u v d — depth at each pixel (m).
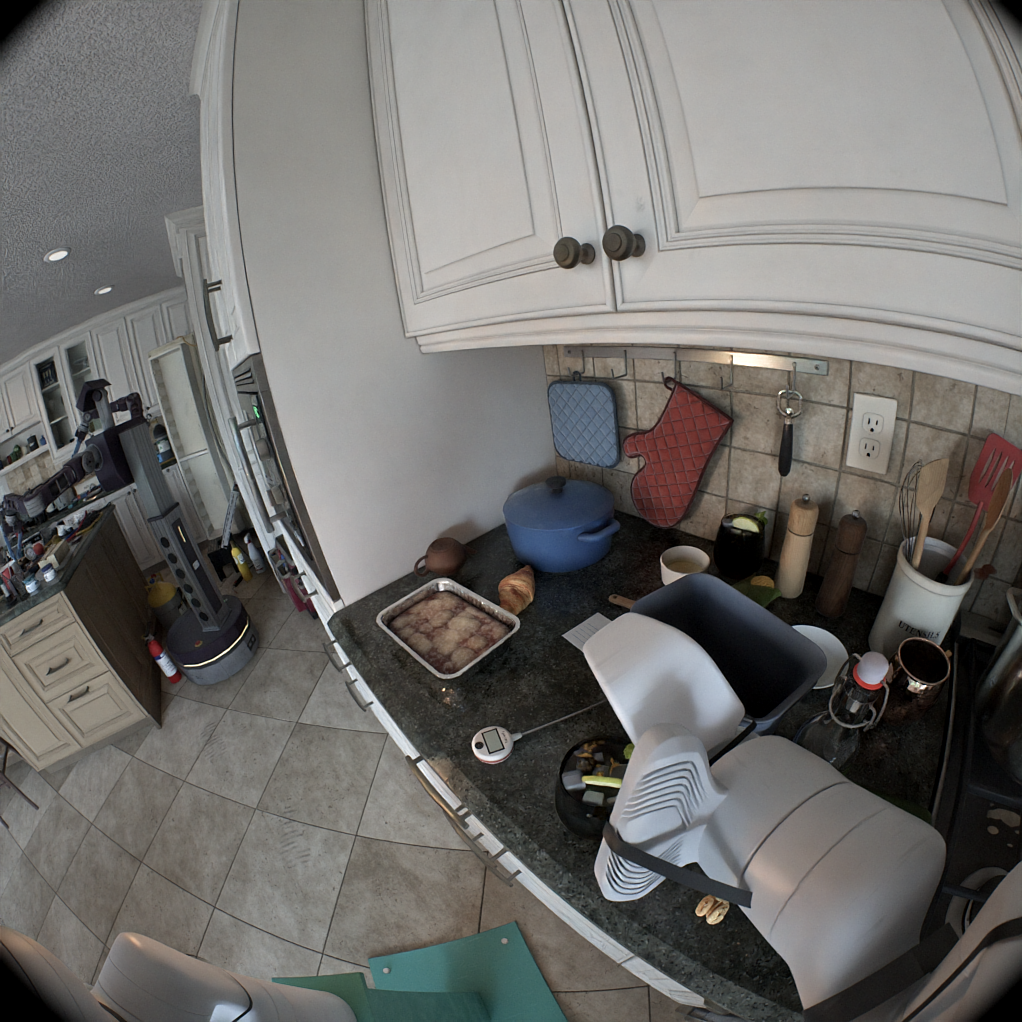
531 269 0.437
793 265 0.240
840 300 0.224
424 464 0.804
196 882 0.736
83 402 1.131
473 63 0.334
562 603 0.693
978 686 0.268
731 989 0.150
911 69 0.080
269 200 0.470
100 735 1.124
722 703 0.171
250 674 1.765
